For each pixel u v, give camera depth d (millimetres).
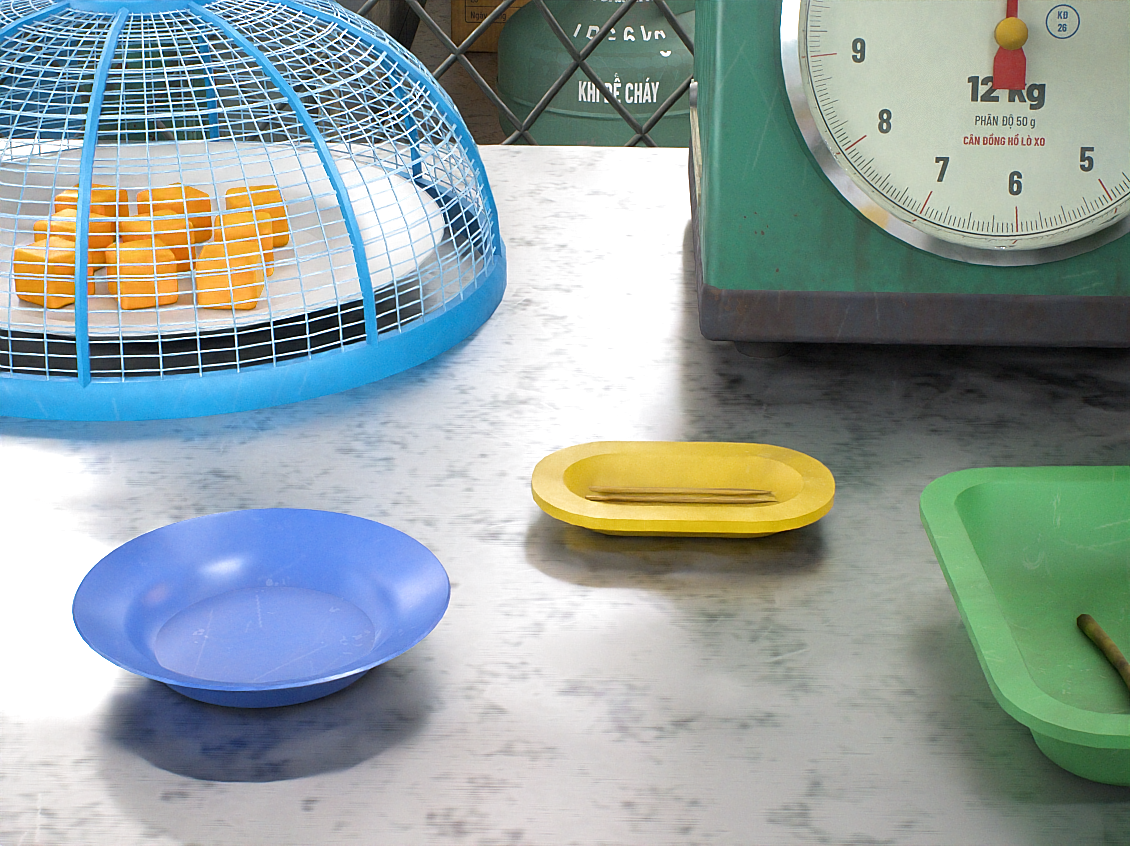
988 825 591
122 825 588
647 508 728
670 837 585
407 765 615
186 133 1176
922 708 644
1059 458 798
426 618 652
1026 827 590
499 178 1081
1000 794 604
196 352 821
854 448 804
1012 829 589
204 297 904
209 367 867
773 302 854
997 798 602
